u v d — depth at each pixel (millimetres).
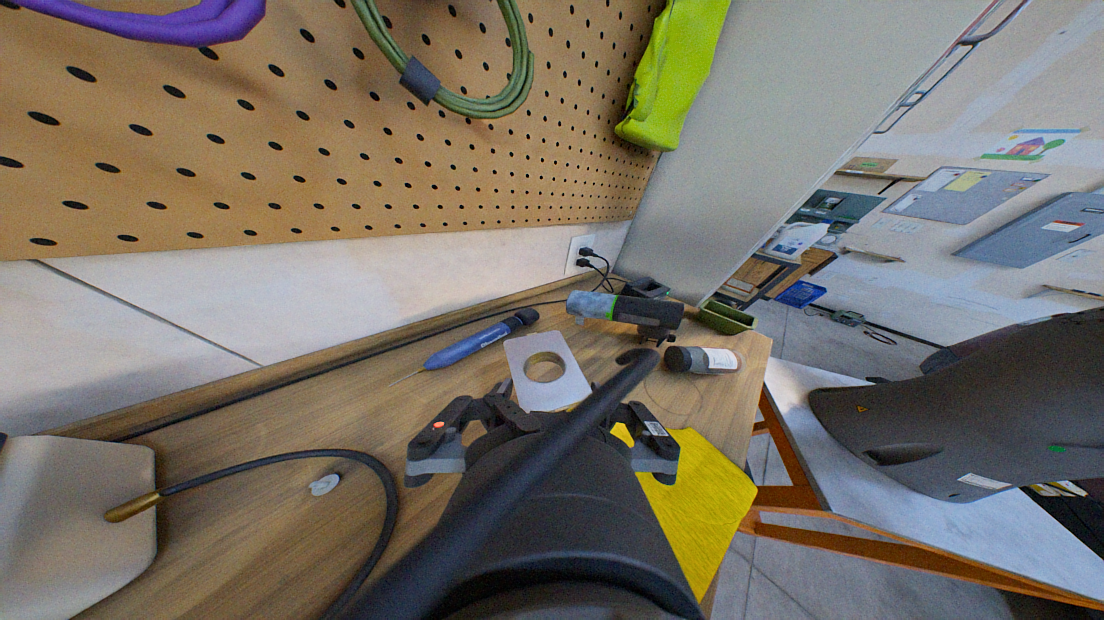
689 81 313
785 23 316
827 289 2557
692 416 310
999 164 1612
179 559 154
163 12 109
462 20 173
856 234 2208
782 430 425
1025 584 327
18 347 152
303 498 188
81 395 184
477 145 236
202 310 197
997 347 298
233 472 174
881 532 319
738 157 417
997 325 1965
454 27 172
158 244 151
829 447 392
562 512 52
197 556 156
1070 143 1440
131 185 132
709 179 462
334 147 173
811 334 2115
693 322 531
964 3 242
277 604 145
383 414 254
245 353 239
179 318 192
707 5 262
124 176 129
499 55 200
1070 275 1655
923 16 258
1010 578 338
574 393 188
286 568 157
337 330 287
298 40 136
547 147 289
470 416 147
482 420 151
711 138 427
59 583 115
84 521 134
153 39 91
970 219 1784
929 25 258
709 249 531
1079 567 294
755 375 402
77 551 125
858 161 1852
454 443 110
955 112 1616
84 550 127
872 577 736
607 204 461
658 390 341
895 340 2265
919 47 268
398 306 322
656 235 596
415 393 281
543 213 361
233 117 139
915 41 267
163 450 201
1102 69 1296
